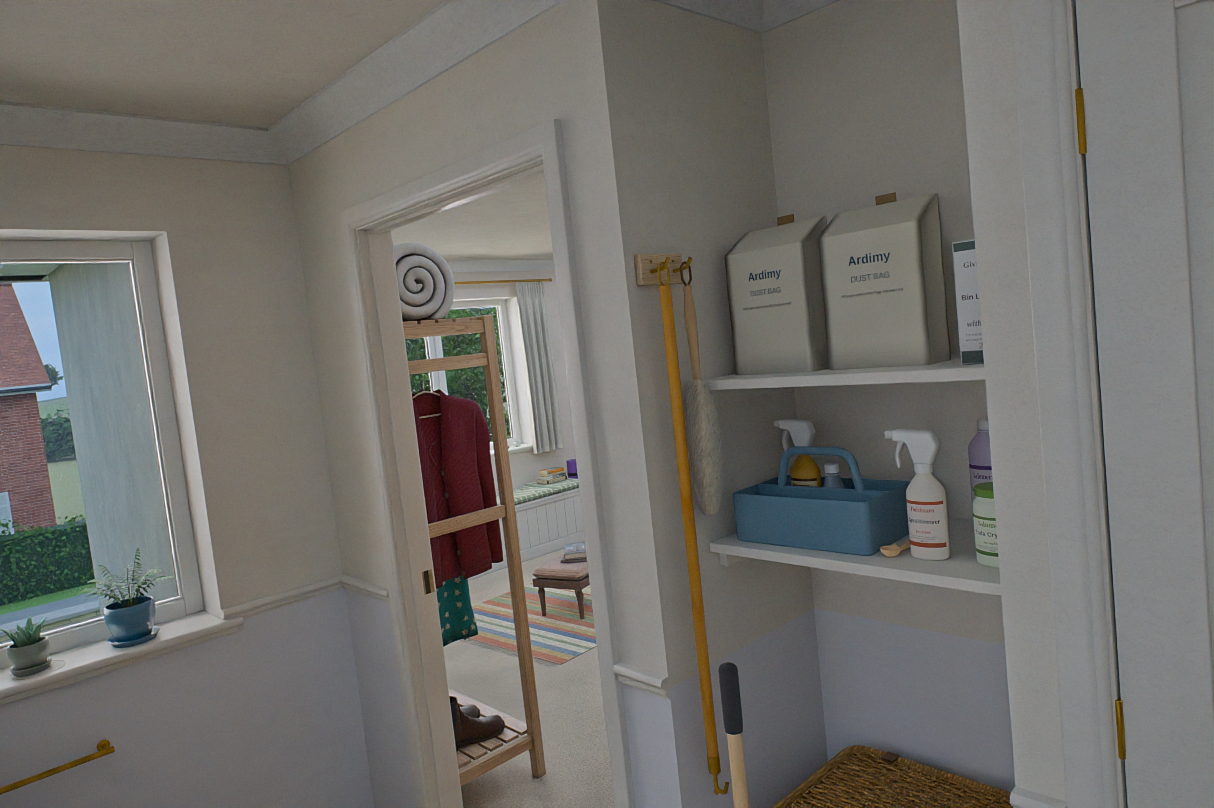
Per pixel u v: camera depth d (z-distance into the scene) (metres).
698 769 1.636
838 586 1.881
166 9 1.591
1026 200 0.985
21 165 2.071
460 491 2.898
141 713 2.230
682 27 1.655
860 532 1.460
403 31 1.817
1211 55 0.863
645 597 1.598
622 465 1.599
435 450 2.879
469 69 1.799
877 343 1.452
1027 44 0.963
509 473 2.937
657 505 1.571
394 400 2.328
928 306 1.429
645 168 1.569
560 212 1.611
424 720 2.384
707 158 1.700
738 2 1.742
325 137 2.319
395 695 2.471
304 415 2.563
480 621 4.819
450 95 1.864
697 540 1.650
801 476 1.684
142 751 2.229
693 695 1.631
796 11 1.760
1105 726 1.000
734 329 1.675
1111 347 0.958
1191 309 0.899
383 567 2.421
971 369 1.235
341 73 2.037
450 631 3.142
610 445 1.617
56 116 2.074
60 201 2.127
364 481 2.440
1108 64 0.925
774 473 1.840
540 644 4.340
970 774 1.703
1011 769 1.638
